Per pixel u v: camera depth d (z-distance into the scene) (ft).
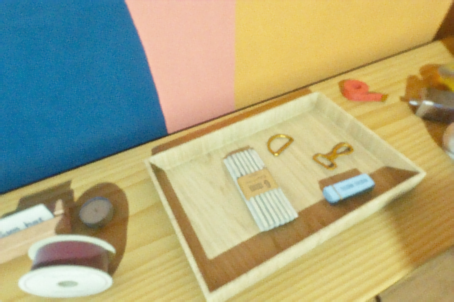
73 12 0.989
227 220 1.132
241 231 1.098
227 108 1.641
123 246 1.092
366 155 1.325
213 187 1.241
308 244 0.974
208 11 1.202
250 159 1.284
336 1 1.467
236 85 1.553
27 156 1.283
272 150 1.355
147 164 1.211
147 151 1.419
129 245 1.094
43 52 1.031
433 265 2.518
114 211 1.197
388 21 1.750
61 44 1.040
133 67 1.222
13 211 1.218
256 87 1.631
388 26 1.782
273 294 0.956
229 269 1.004
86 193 1.265
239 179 1.208
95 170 1.351
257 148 1.383
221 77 1.470
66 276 0.835
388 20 1.744
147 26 1.132
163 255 1.062
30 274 0.789
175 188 1.246
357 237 1.076
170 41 1.217
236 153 1.313
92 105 1.256
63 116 1.231
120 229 1.140
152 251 1.074
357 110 1.557
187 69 1.347
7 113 1.119
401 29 1.860
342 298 0.939
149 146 1.442
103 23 1.054
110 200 1.235
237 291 0.940
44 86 1.112
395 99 1.605
